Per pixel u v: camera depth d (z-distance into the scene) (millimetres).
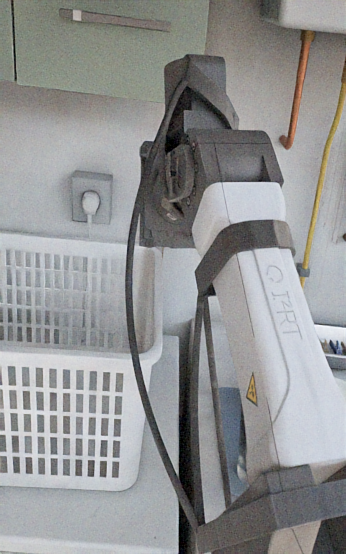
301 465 288
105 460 781
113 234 1168
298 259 1186
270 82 1049
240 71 1042
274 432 300
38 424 907
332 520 330
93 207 1076
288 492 276
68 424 914
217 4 1000
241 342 352
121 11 748
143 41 761
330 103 1063
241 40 1022
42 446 866
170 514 784
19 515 758
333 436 303
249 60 1035
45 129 1086
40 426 904
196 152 399
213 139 401
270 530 273
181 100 472
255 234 361
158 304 827
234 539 314
